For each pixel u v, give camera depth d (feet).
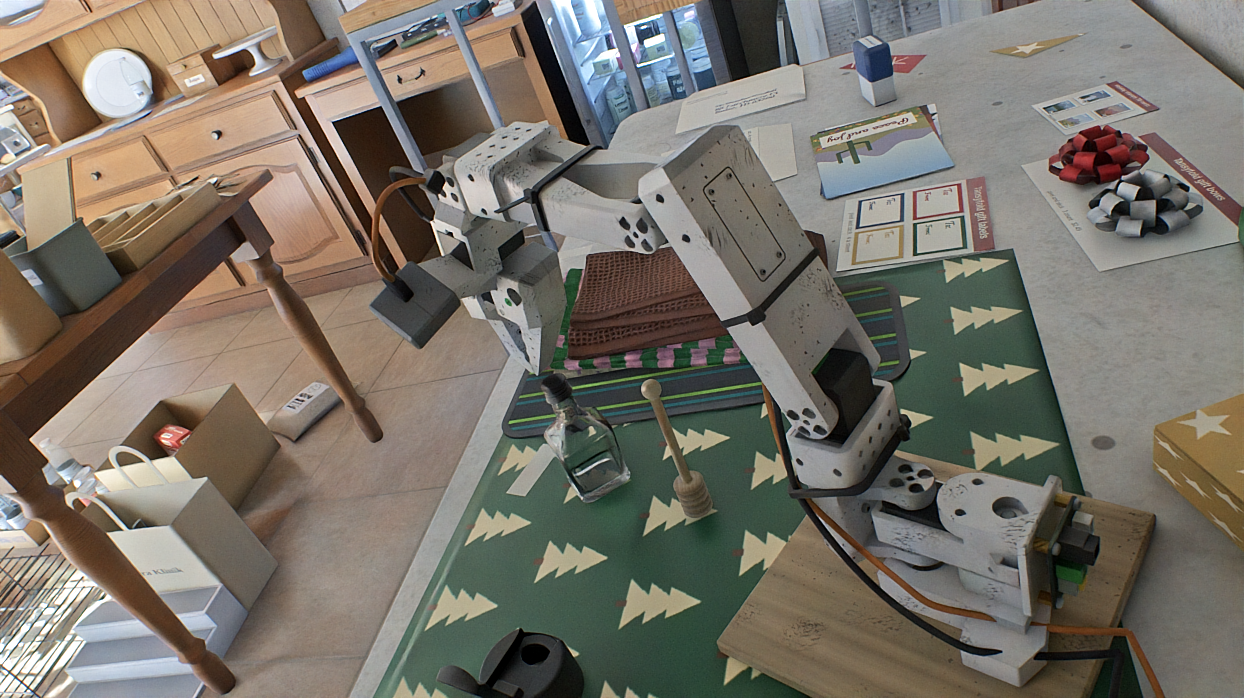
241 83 9.307
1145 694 1.181
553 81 8.500
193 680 5.438
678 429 2.037
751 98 3.811
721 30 7.806
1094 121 2.582
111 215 5.896
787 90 3.736
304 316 6.496
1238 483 1.285
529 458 2.146
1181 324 1.751
